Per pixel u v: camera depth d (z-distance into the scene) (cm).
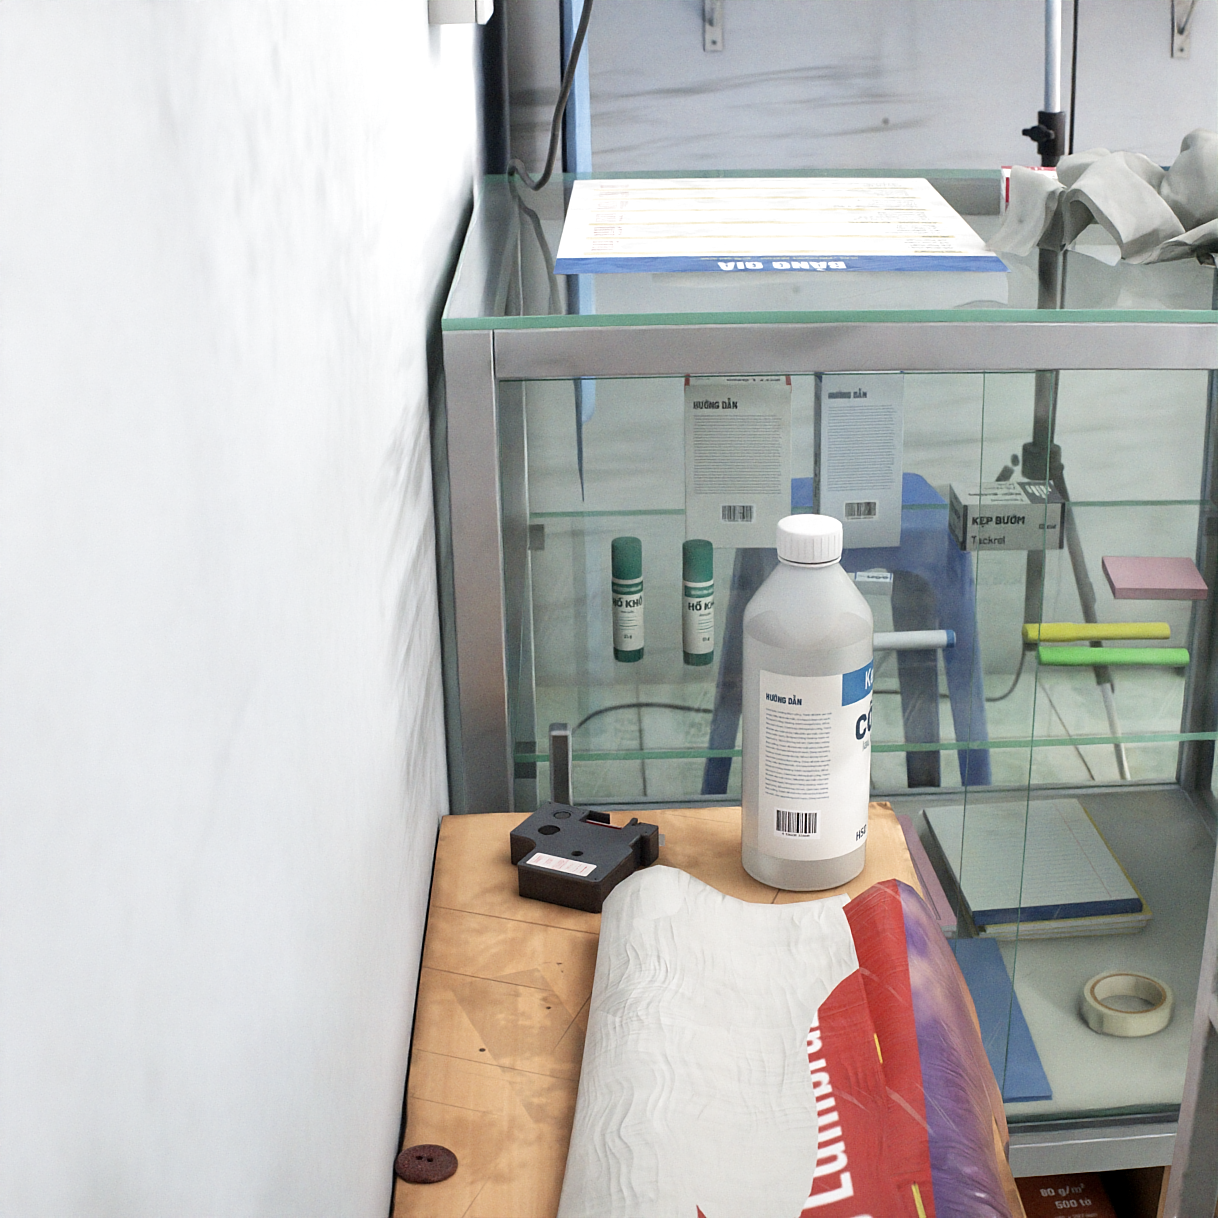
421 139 116.2
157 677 41.9
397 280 99.8
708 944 98.1
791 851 107.7
